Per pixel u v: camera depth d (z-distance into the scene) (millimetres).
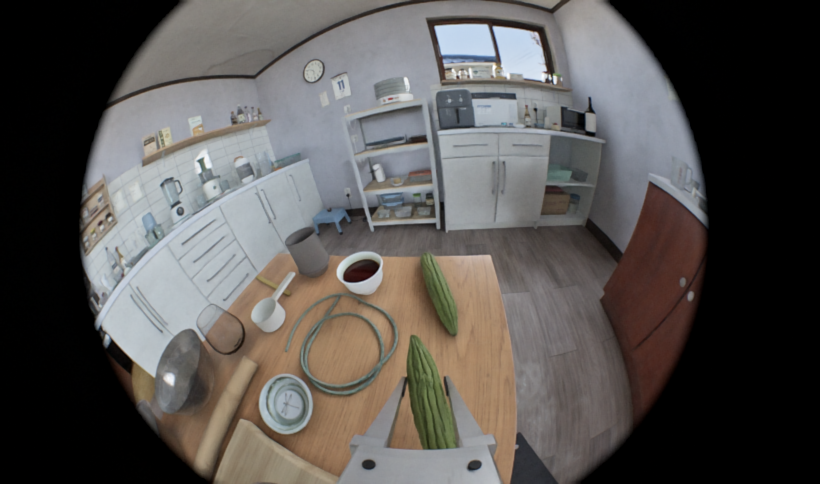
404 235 1641
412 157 1693
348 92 1425
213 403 111
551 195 1185
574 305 647
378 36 1053
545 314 691
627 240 582
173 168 742
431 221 1594
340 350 239
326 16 794
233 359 209
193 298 665
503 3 541
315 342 255
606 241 829
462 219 1429
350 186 2021
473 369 180
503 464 55
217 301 849
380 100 1181
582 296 662
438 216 1548
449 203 1381
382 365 212
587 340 453
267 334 269
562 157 1245
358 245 1638
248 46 736
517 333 671
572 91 838
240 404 133
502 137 1010
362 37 1072
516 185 1161
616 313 378
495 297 270
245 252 1161
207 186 990
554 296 754
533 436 235
